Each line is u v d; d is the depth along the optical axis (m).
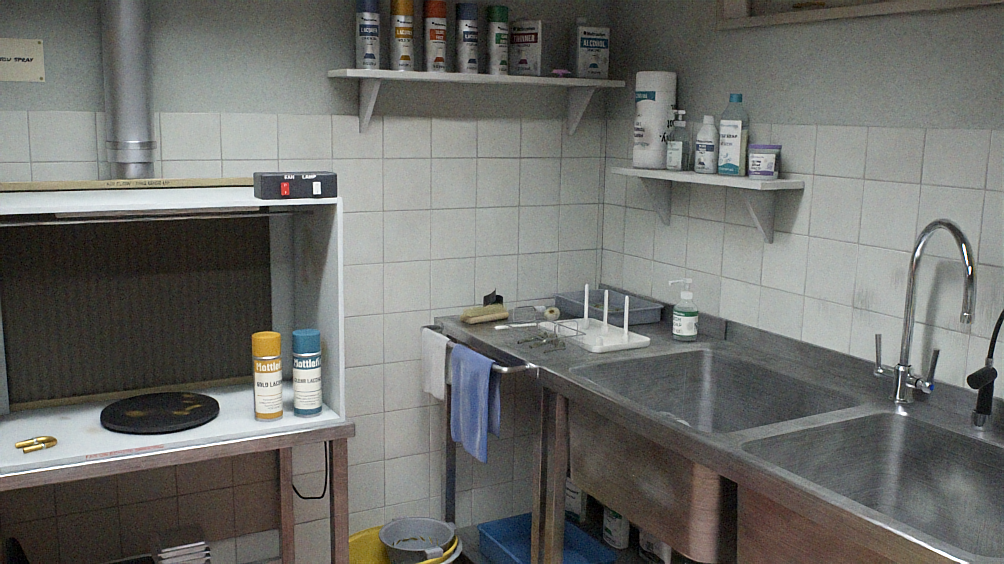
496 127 2.797
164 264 2.211
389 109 2.619
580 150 2.960
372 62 2.455
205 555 2.158
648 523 1.974
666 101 2.601
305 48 2.473
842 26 2.142
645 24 2.782
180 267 2.244
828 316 2.242
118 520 2.431
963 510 1.803
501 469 3.011
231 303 2.314
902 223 2.038
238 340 2.351
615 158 2.968
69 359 2.153
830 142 2.199
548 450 2.274
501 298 2.832
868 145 2.103
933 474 1.861
